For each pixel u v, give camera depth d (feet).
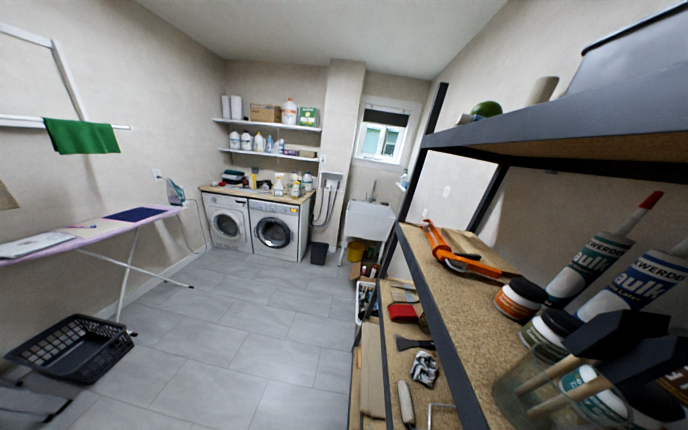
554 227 1.502
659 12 0.378
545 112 0.608
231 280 6.174
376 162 7.324
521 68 2.099
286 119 6.342
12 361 2.501
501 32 2.555
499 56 2.547
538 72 1.849
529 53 1.995
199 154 6.136
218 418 2.926
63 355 3.236
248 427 2.891
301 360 4.131
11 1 2.081
